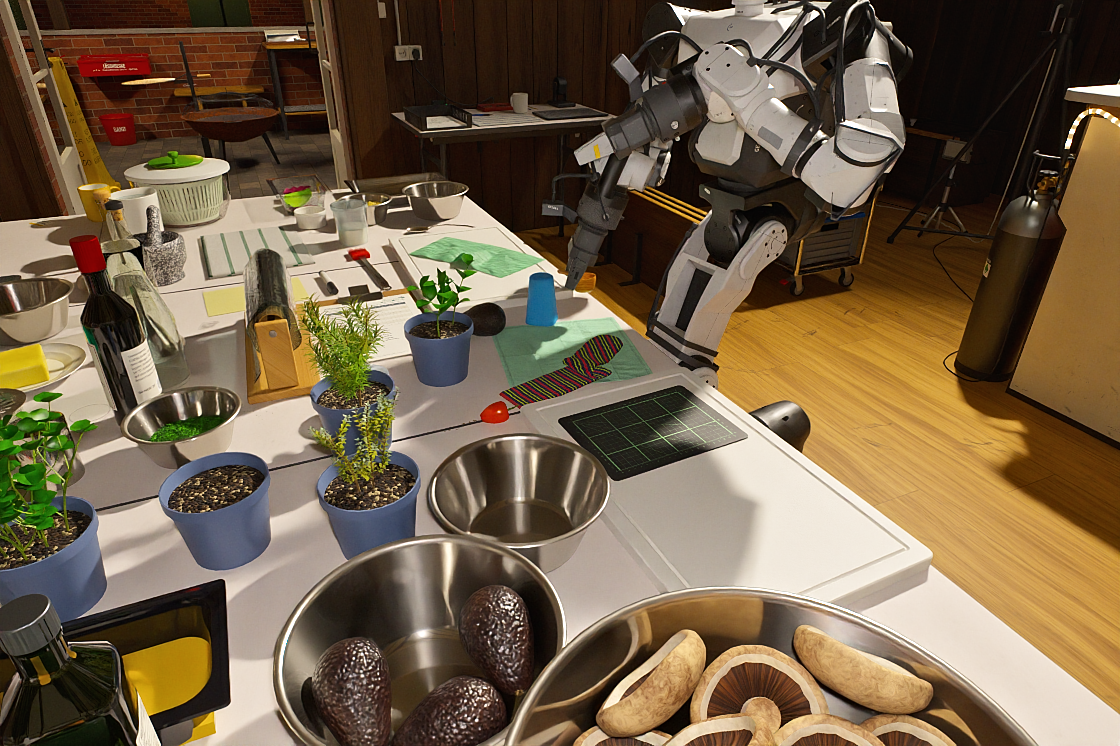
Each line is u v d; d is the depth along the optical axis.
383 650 0.732
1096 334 2.337
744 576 0.806
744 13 1.264
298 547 0.873
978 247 4.184
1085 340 2.373
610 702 0.591
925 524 2.016
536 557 0.786
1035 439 2.400
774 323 3.220
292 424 1.117
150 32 6.628
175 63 6.824
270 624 0.767
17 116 3.130
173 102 6.958
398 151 3.895
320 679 0.610
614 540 0.887
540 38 3.942
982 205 4.999
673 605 0.643
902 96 5.230
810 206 1.508
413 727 0.601
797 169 1.038
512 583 0.722
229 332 1.412
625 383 1.198
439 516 0.793
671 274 1.541
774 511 0.907
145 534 0.892
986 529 1.999
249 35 6.972
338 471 0.804
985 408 2.576
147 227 1.643
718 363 2.874
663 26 1.427
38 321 1.342
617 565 0.848
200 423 1.075
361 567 0.716
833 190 1.025
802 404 2.594
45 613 0.453
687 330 1.482
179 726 0.623
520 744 0.525
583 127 3.599
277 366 1.164
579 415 1.103
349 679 0.605
